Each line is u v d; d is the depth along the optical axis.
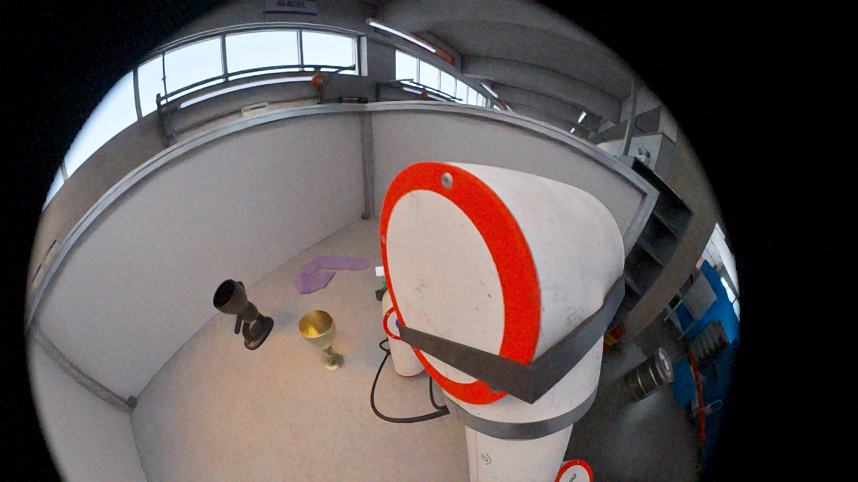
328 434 0.452
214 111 0.660
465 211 0.054
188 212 0.418
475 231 0.054
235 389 0.511
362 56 1.021
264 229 0.699
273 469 0.387
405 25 0.572
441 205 0.063
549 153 0.394
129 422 0.350
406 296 0.123
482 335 0.067
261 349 0.597
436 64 1.433
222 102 0.647
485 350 0.068
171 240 0.413
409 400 0.504
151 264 0.382
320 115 0.546
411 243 0.094
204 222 0.485
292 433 0.448
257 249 0.721
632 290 0.920
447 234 0.067
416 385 0.529
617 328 1.145
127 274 0.311
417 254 0.092
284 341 0.616
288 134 0.520
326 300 0.719
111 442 0.196
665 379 0.637
